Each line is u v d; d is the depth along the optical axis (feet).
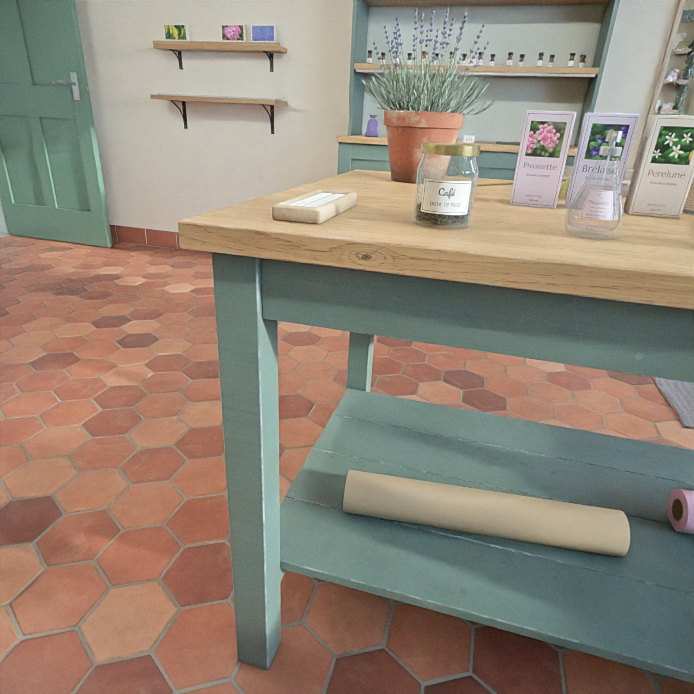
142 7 9.808
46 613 3.157
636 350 1.658
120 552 3.611
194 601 3.275
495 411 5.653
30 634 3.033
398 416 4.226
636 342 1.648
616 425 5.491
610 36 7.303
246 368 2.091
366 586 2.687
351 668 2.923
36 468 4.408
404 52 8.817
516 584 2.722
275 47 9.058
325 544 2.915
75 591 3.307
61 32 9.806
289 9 9.112
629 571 2.841
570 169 3.180
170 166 10.947
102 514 3.941
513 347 1.769
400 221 2.006
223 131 10.321
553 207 2.516
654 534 3.113
